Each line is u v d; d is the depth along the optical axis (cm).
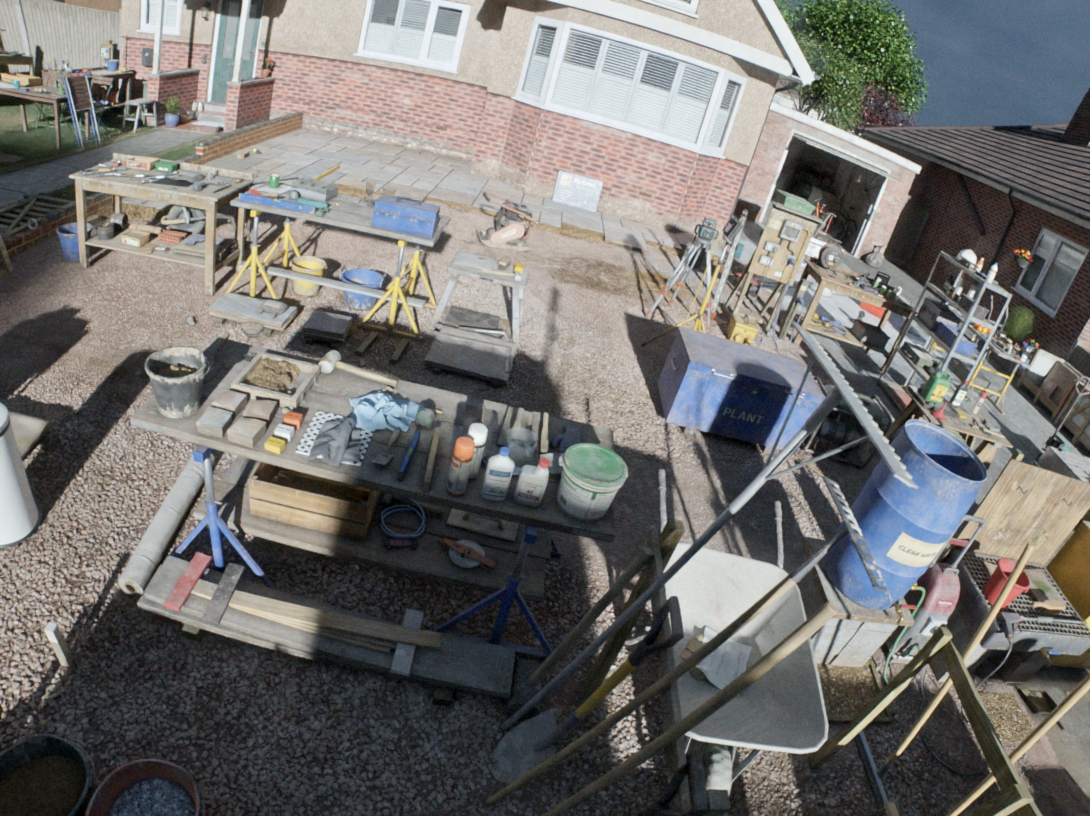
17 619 190.7
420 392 259.3
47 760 141.8
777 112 1157.2
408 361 433.5
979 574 289.5
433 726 216.1
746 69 833.4
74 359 332.8
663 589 177.9
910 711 266.1
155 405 206.5
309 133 973.2
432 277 568.6
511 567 259.2
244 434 201.4
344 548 243.6
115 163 417.7
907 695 274.9
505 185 931.2
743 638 244.5
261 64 934.6
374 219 413.3
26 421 262.5
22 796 131.9
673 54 800.3
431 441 233.4
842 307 882.0
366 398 243.0
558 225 805.4
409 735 210.2
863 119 2172.3
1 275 386.8
